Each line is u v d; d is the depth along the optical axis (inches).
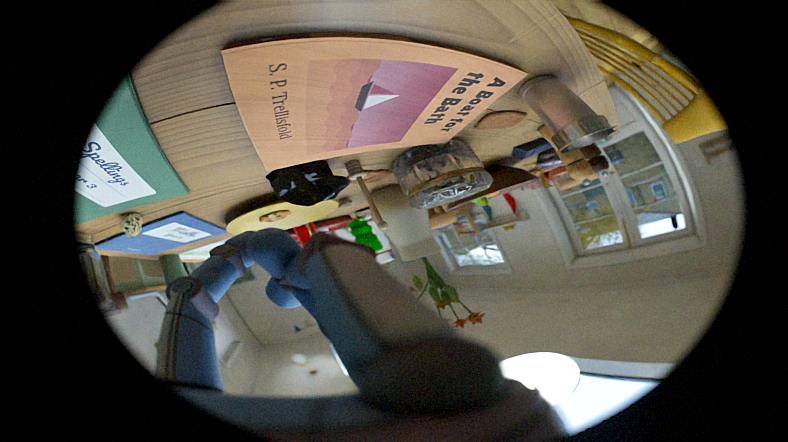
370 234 28.63
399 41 2.69
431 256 178.03
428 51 3.20
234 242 3.14
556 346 45.82
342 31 2.29
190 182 5.14
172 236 7.96
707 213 23.91
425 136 8.47
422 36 2.95
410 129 7.41
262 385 45.93
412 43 2.83
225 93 2.70
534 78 5.46
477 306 112.51
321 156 7.27
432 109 6.24
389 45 2.77
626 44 3.80
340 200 16.71
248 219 11.82
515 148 15.86
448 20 2.41
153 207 4.74
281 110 3.87
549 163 19.47
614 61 8.45
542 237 92.20
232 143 4.66
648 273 47.40
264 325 109.55
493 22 2.46
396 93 4.80
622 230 63.40
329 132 5.83
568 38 2.77
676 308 23.76
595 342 36.75
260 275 125.43
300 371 64.54
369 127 6.36
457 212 118.43
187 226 7.98
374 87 4.26
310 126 5.10
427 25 2.55
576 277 79.53
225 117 3.47
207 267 2.27
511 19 2.28
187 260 16.12
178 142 3.14
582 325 50.21
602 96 7.44
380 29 2.48
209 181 5.86
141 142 2.02
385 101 5.08
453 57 3.55
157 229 6.12
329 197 9.00
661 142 37.25
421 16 2.21
